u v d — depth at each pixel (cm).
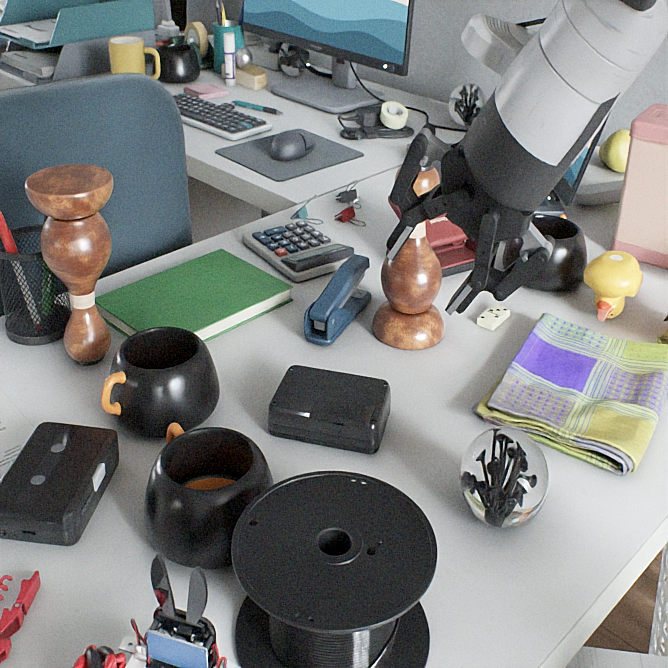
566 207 138.6
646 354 96.4
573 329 101.1
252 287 107.5
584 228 131.3
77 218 86.3
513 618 65.7
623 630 166.3
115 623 64.4
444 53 189.8
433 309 101.4
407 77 199.4
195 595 54.1
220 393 90.8
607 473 81.0
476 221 66.3
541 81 56.1
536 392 90.0
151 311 101.6
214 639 55.6
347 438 82.0
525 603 67.0
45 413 86.9
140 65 187.1
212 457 76.1
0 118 108.6
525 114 57.4
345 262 105.6
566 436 81.9
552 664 63.8
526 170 59.4
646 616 169.4
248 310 103.8
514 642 63.8
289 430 83.3
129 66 185.6
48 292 96.5
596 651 70.4
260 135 166.9
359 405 83.5
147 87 119.7
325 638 57.9
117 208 123.0
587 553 71.9
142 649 57.0
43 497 71.0
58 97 112.4
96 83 115.3
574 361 95.3
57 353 96.8
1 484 72.2
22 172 112.7
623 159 149.8
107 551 70.7
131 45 184.0
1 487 71.9
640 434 83.4
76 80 114.6
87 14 198.3
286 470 80.2
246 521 62.3
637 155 116.8
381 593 56.7
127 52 184.2
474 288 69.4
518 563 70.7
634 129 115.8
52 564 69.3
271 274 115.2
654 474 81.0
